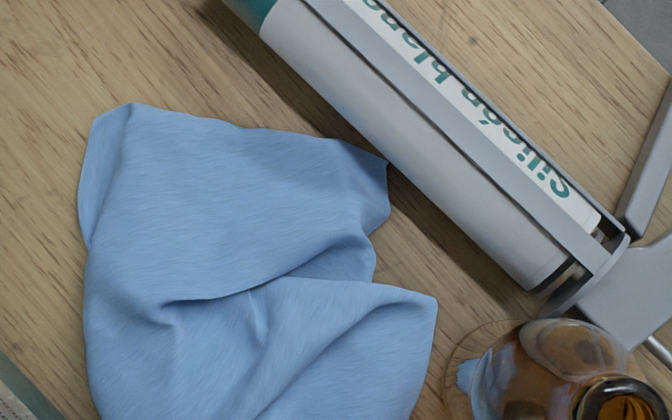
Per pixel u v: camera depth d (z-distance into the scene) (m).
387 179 0.483
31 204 0.480
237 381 0.458
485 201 0.434
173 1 0.492
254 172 0.480
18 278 0.477
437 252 0.480
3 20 0.490
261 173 0.480
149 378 0.449
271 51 0.489
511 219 0.432
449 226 0.481
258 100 0.487
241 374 0.459
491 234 0.438
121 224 0.457
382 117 0.440
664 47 1.416
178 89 0.487
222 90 0.487
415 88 0.432
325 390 0.460
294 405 0.456
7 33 0.489
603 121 0.487
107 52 0.489
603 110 0.488
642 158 0.466
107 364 0.453
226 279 0.457
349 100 0.445
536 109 0.487
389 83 0.436
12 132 0.484
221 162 0.478
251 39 0.490
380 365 0.456
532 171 0.436
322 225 0.454
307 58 0.446
